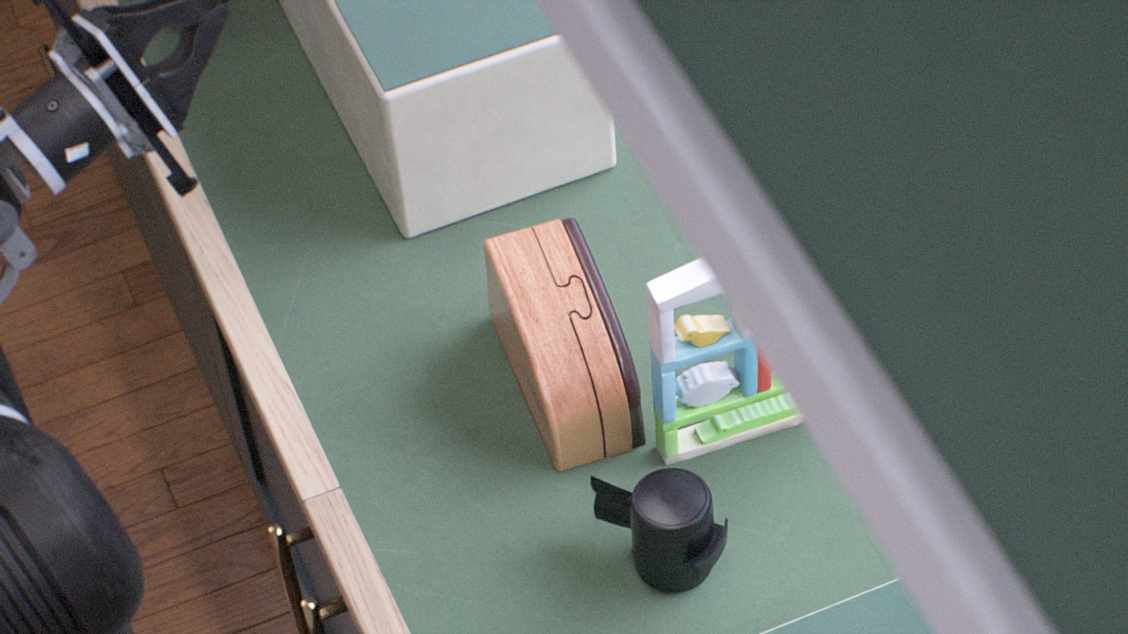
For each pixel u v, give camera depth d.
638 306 1.924
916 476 0.410
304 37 2.072
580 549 1.793
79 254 2.812
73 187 2.875
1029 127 0.331
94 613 1.096
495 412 1.867
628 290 1.934
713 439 1.830
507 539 1.799
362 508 1.819
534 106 1.917
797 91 0.411
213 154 2.034
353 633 2.041
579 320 1.803
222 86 2.082
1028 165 0.336
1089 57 0.306
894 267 0.399
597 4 0.479
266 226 1.985
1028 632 0.392
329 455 1.848
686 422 1.800
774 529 1.799
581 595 1.769
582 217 1.980
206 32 1.503
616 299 1.929
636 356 1.895
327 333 1.917
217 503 2.599
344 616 2.061
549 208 1.987
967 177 0.357
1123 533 0.351
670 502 1.714
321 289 1.944
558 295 1.812
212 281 1.953
